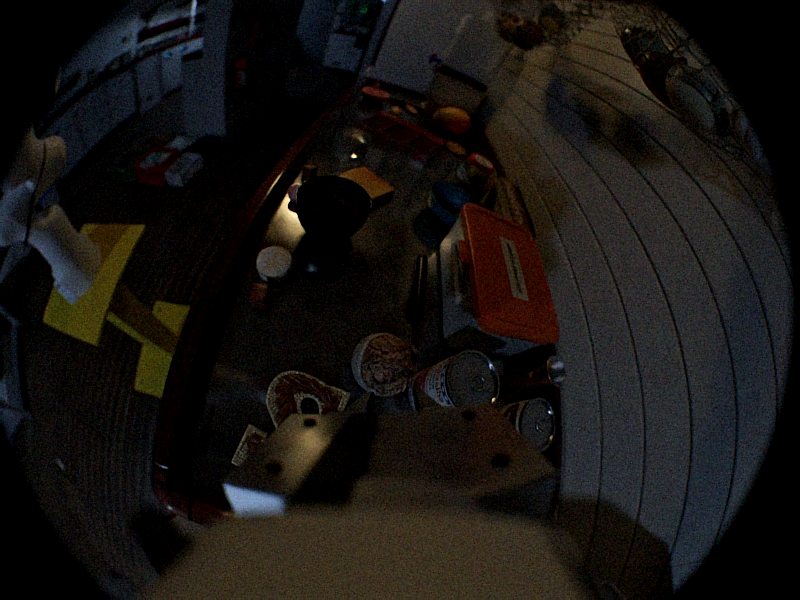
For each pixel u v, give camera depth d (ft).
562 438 1.019
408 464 0.228
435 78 2.681
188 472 0.638
